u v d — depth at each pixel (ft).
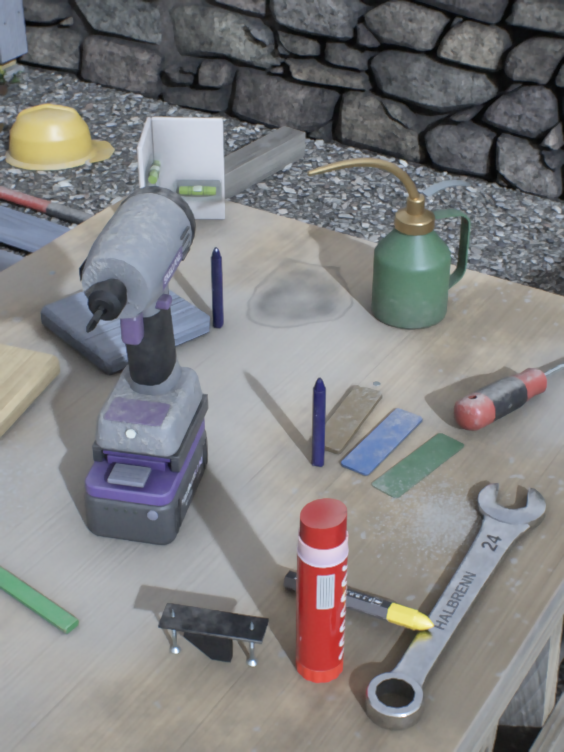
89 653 2.982
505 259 10.008
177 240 3.068
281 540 3.315
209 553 3.272
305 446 3.653
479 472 3.553
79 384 3.915
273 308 4.296
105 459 3.323
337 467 3.572
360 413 3.761
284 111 12.032
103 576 3.200
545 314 4.265
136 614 3.089
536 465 3.580
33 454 3.620
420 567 3.229
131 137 12.023
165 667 2.946
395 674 2.865
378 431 3.697
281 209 10.699
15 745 2.757
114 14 12.700
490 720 3.101
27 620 3.072
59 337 4.141
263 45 11.901
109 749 2.748
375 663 2.957
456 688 2.894
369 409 3.778
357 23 11.324
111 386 3.906
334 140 12.114
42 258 4.587
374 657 2.972
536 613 3.093
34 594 3.114
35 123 11.294
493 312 4.276
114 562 3.244
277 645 3.004
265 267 4.533
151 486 3.230
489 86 10.904
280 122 12.108
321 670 2.882
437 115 11.439
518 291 4.393
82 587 3.167
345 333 4.164
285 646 3.001
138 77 12.841
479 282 4.445
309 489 3.490
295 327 4.195
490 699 2.884
